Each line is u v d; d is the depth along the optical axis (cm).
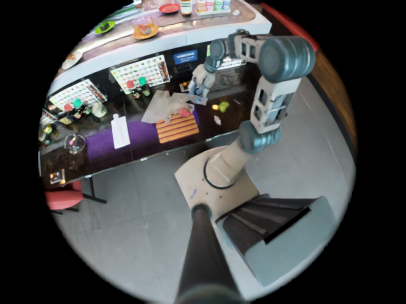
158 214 139.3
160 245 130.1
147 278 119.9
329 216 25.2
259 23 73.9
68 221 134.9
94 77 76.5
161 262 125.1
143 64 80.1
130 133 87.7
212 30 71.8
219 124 87.2
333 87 158.0
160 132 87.2
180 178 61.7
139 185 148.3
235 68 103.8
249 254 23.8
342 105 153.0
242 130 50.0
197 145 161.8
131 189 147.0
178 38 71.0
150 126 89.1
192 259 12.5
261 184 147.5
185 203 142.5
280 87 29.7
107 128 89.1
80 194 108.2
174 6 78.3
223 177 54.2
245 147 52.4
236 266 123.4
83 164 81.7
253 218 38.4
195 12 77.4
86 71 69.0
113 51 66.8
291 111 175.2
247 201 58.2
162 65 85.2
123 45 68.8
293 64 24.4
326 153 157.1
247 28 75.1
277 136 45.6
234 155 56.5
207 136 86.6
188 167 63.2
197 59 90.1
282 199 39.8
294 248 23.7
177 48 78.5
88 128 89.4
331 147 159.4
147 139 86.3
